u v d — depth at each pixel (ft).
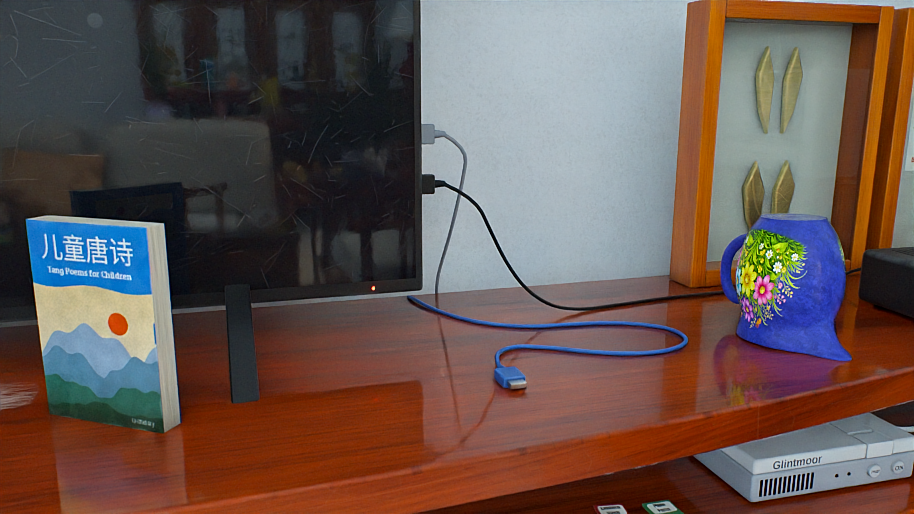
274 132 2.161
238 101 2.114
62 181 2.021
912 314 2.625
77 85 1.985
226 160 2.137
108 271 1.710
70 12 1.945
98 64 1.989
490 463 1.661
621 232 3.562
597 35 3.318
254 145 2.152
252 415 1.860
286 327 2.565
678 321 2.645
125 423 1.789
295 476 1.563
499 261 3.402
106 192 2.060
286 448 1.687
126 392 1.768
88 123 2.011
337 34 2.157
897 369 2.186
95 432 1.764
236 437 1.740
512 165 3.324
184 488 1.514
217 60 2.075
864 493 2.513
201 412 1.877
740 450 2.467
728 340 2.441
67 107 1.988
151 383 1.738
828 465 2.483
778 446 2.491
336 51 2.166
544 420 1.836
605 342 2.418
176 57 2.043
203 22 2.045
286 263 2.250
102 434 1.754
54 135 1.993
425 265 3.298
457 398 1.968
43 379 2.091
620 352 2.291
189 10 2.028
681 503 2.448
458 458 1.643
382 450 1.679
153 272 1.686
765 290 2.328
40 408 1.898
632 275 3.629
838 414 2.085
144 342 1.720
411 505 1.611
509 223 3.378
